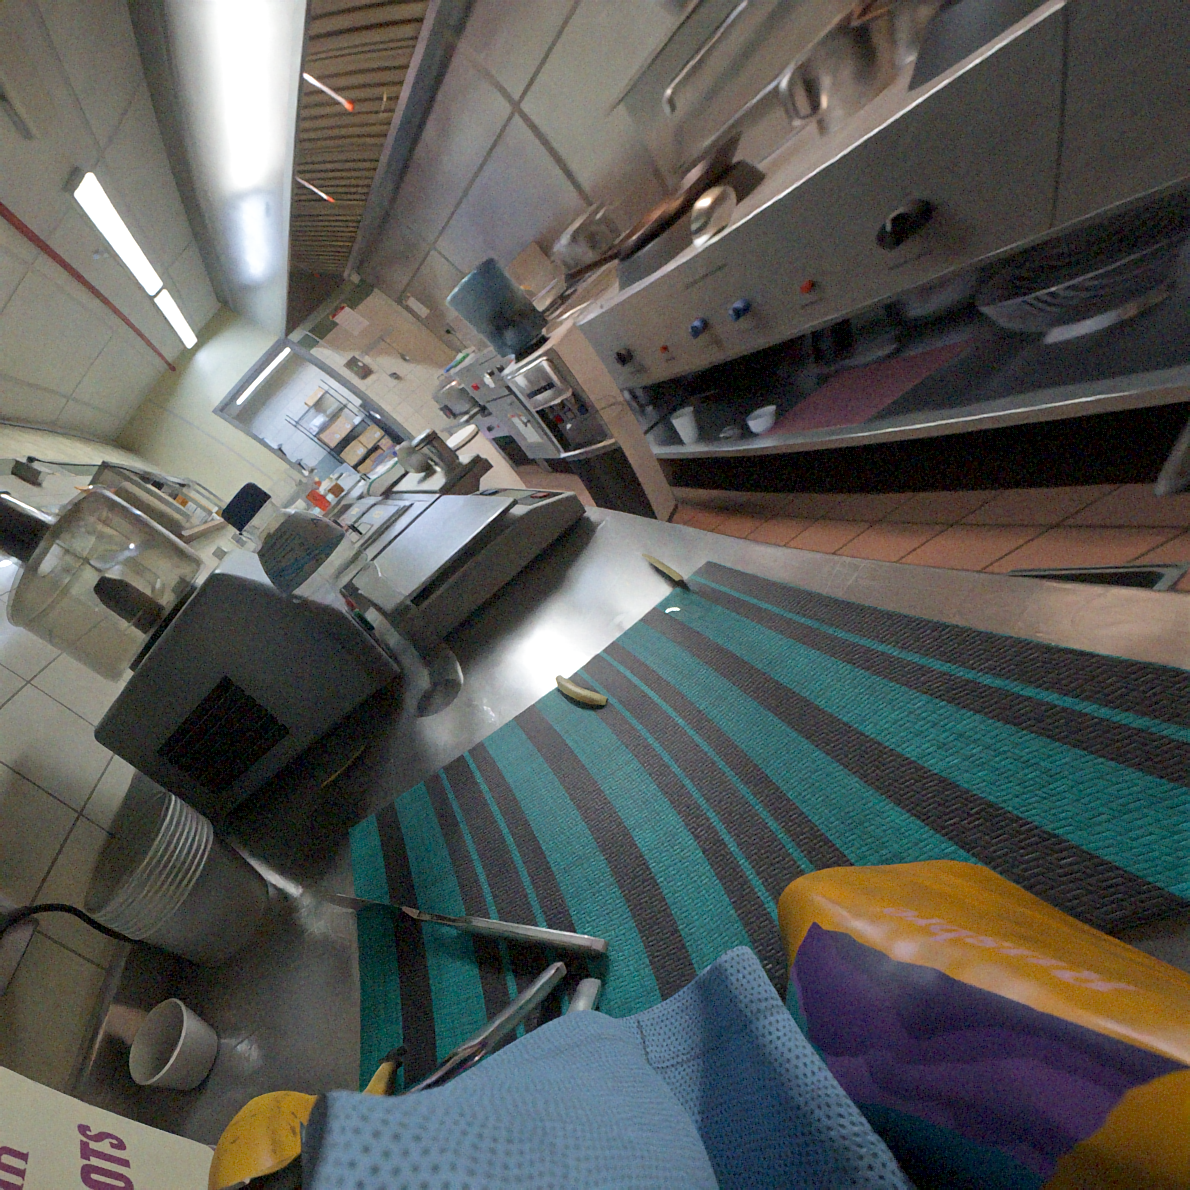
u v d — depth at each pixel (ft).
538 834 0.494
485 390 2.941
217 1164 0.331
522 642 0.664
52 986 1.176
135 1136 0.559
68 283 2.502
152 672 1.228
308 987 0.806
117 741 1.451
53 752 1.608
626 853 0.340
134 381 6.895
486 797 0.623
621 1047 0.185
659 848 0.290
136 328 4.412
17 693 1.655
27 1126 0.450
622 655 0.393
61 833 1.449
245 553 1.309
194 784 1.501
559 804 0.474
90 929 1.335
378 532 2.105
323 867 0.978
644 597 0.341
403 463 1.843
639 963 0.275
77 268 2.234
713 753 0.216
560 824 0.461
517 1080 0.171
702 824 0.228
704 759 0.231
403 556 1.036
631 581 0.369
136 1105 1.044
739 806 0.173
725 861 0.187
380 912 0.712
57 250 1.729
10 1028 1.053
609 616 0.431
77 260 2.059
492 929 0.476
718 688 0.203
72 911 1.080
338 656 1.031
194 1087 0.906
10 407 4.917
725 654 0.183
